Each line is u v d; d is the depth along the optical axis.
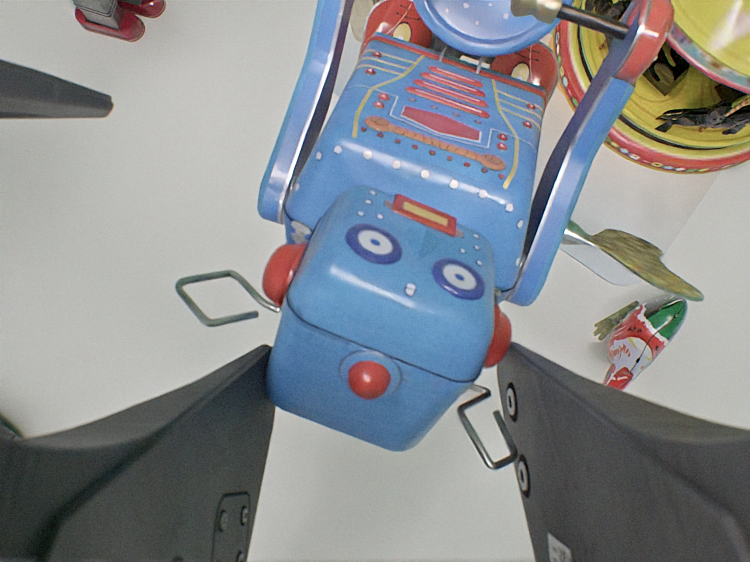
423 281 0.112
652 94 0.490
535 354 0.123
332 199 0.146
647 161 0.514
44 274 0.547
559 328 0.525
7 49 0.563
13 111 0.127
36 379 0.541
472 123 0.161
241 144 0.547
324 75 0.172
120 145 0.552
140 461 0.070
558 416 0.099
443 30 0.176
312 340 0.114
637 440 0.072
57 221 0.550
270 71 0.551
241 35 0.554
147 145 0.551
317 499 0.524
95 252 0.547
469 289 0.115
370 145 0.142
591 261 0.523
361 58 0.181
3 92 0.106
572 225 0.197
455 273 0.117
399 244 0.116
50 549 0.053
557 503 0.102
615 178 0.527
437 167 0.141
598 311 0.524
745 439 0.051
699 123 0.454
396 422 0.125
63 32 0.562
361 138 0.142
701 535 0.057
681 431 0.071
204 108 0.551
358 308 0.110
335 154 0.142
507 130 0.163
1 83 0.105
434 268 0.115
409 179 0.142
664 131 0.477
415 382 0.117
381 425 0.127
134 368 0.538
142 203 0.548
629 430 0.074
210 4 0.557
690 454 0.060
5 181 0.555
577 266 0.527
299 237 0.152
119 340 0.541
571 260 0.528
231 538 0.108
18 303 0.547
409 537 0.519
